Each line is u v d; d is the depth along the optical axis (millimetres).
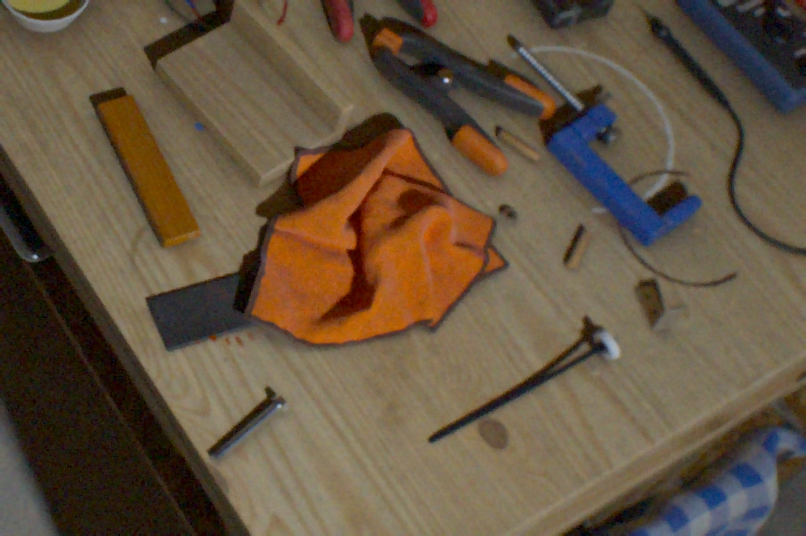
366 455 1063
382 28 1289
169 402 1072
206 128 1207
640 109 1265
